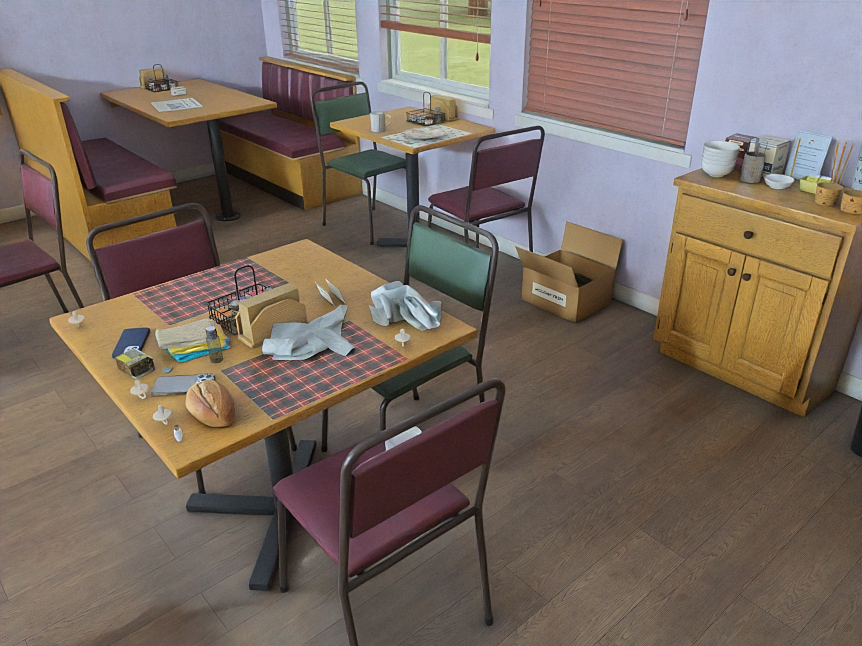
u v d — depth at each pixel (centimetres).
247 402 174.9
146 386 175.9
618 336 346.8
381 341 199.2
